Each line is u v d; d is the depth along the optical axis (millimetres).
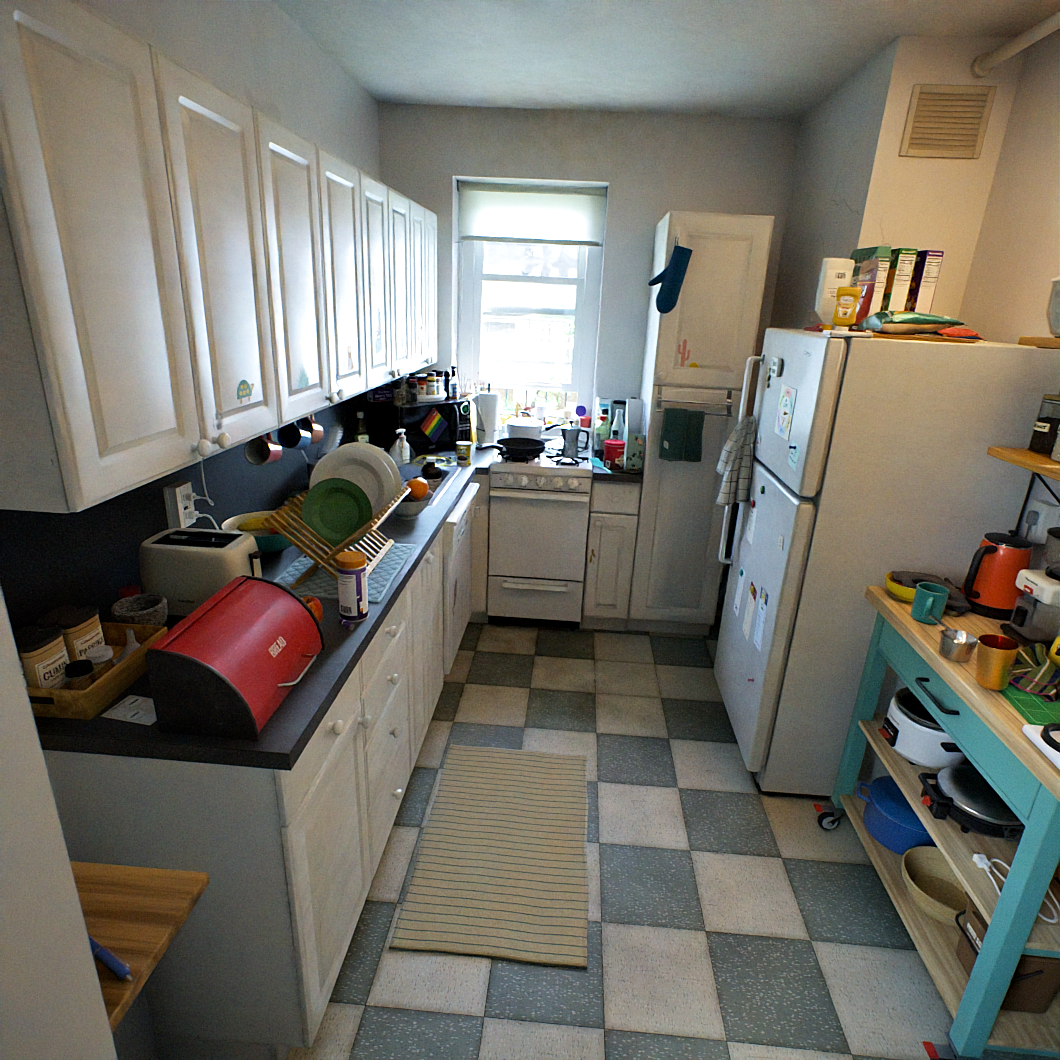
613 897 2020
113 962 694
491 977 1762
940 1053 1553
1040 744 1299
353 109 3022
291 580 1887
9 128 894
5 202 914
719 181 3371
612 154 3361
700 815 2365
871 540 2102
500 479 3329
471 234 3657
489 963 1799
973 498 2035
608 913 1965
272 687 1294
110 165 1081
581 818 2314
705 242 2921
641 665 3335
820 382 1953
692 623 3560
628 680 3197
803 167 3175
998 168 2348
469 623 3675
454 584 2869
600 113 3302
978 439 1974
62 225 996
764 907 2010
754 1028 1670
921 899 1781
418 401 3427
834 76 2658
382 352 2652
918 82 2292
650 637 3620
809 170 3084
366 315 2422
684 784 2516
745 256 2932
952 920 1747
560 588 3451
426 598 2421
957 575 2123
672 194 3405
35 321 967
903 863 1863
